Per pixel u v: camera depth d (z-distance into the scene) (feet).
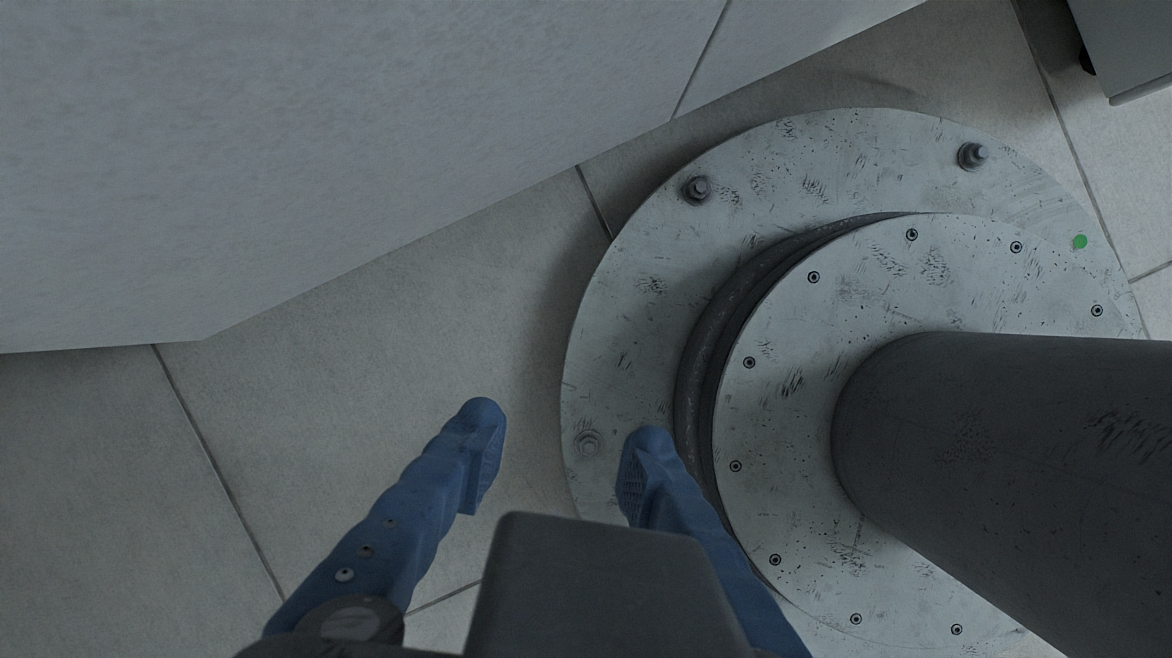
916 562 1.140
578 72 0.711
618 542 0.222
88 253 0.596
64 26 0.326
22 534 1.575
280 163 0.594
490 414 0.623
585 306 1.408
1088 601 0.562
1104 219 1.572
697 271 1.408
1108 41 1.369
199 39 0.381
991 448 0.705
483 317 1.561
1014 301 1.113
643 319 1.412
